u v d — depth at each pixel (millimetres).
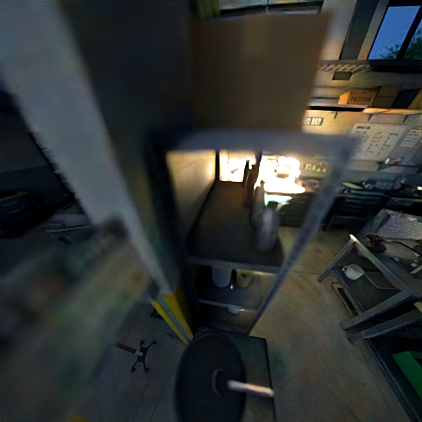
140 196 238
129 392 805
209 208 736
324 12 175
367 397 768
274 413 480
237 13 1563
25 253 1844
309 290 1444
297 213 2296
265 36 199
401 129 1815
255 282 727
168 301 446
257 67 223
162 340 1065
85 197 226
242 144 227
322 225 2564
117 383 837
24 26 105
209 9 395
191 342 495
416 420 597
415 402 639
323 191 244
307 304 1313
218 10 528
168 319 607
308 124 2038
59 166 196
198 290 688
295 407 755
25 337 94
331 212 2372
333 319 1180
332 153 208
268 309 1288
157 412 740
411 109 1489
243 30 199
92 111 141
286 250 2003
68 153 179
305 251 1973
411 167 2066
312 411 737
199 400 374
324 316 1208
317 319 1189
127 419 711
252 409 494
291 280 1563
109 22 141
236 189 993
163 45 251
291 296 1394
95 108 142
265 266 407
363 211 2138
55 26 103
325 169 2315
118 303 191
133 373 885
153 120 252
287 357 968
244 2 1482
